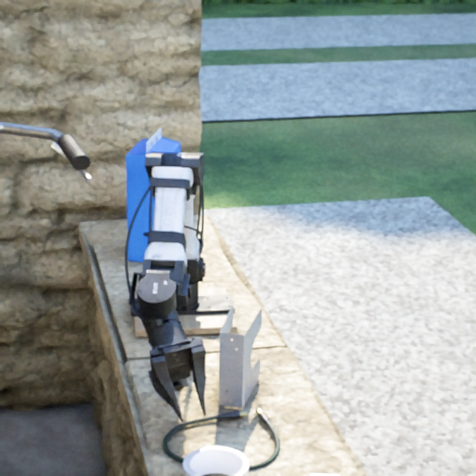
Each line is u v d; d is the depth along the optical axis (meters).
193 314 2.122
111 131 2.565
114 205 2.642
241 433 1.753
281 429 1.767
